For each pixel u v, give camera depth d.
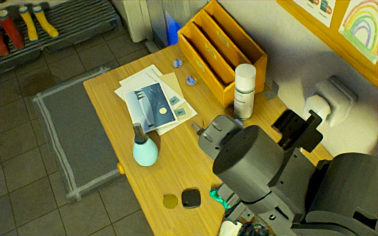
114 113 0.949
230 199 0.474
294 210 0.323
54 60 2.376
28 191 1.817
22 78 2.303
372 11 0.535
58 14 2.502
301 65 0.783
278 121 0.456
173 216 0.768
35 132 2.035
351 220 0.267
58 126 2.035
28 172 1.883
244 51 0.937
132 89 0.984
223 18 0.972
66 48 2.436
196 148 0.863
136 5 2.211
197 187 0.802
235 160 0.326
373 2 0.527
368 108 0.650
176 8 1.673
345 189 0.282
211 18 1.038
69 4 2.560
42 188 1.820
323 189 0.298
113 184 1.797
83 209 1.732
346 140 0.750
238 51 0.887
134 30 2.333
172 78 0.998
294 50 0.783
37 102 2.156
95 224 1.682
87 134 1.983
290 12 0.708
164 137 0.890
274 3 0.776
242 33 0.905
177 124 0.907
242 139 0.350
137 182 0.823
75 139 1.971
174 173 0.828
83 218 1.705
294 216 0.324
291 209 0.346
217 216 0.759
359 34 0.577
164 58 1.054
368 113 0.655
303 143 0.455
